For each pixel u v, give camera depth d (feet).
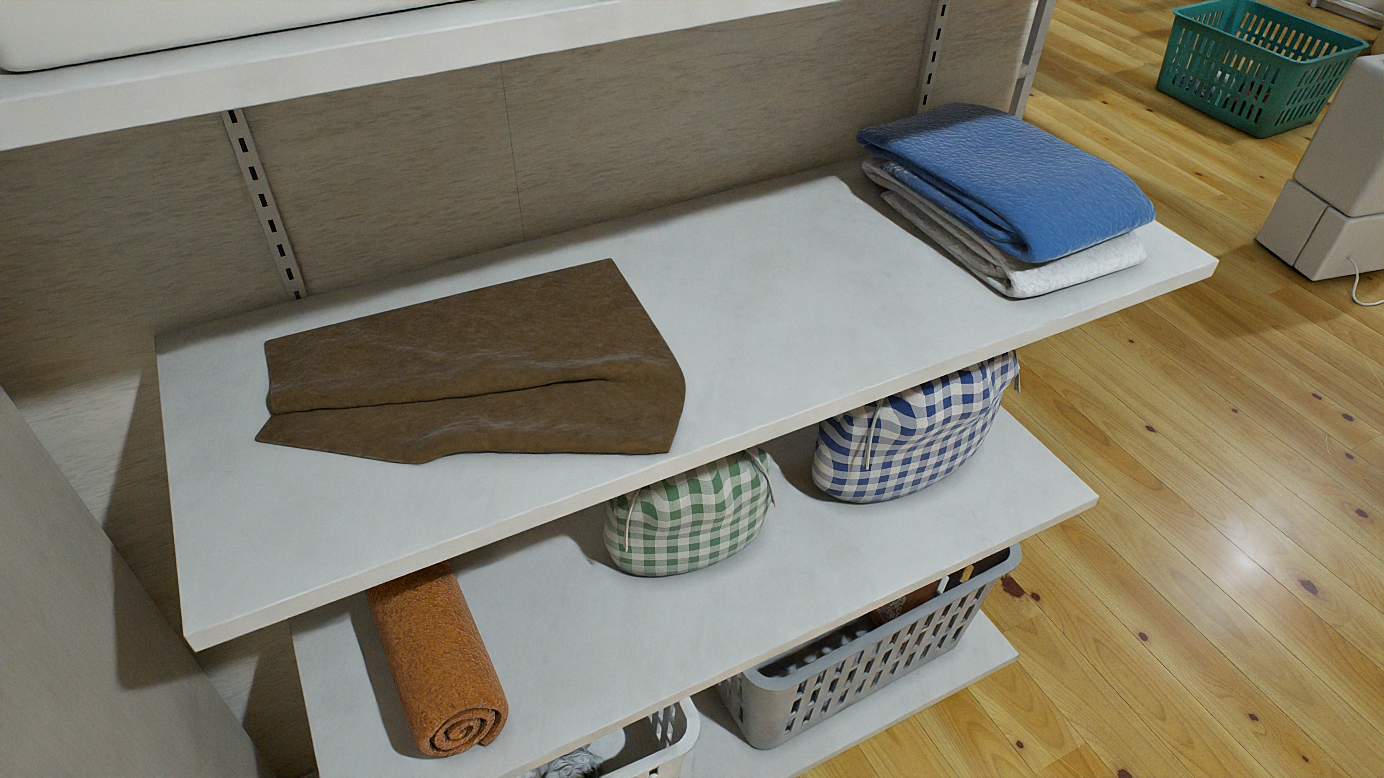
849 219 2.999
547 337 2.504
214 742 3.061
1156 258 2.856
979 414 3.291
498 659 3.071
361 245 2.665
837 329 2.563
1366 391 6.594
